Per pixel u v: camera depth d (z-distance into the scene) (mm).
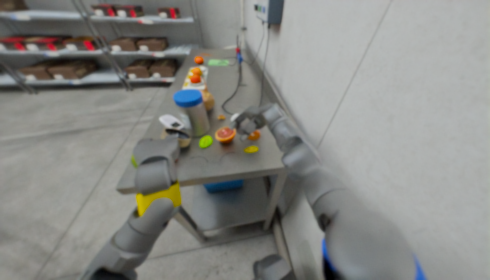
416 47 218
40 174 1348
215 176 448
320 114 469
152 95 2459
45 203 1173
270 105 412
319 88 461
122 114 2049
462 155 184
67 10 2186
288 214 876
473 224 180
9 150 1521
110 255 207
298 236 752
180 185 445
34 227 1055
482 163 170
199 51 1396
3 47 1909
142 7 2100
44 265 916
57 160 1464
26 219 1088
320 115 469
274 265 436
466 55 174
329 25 392
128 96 2399
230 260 977
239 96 808
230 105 737
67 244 995
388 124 267
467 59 173
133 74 2386
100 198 1222
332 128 418
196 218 908
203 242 1041
